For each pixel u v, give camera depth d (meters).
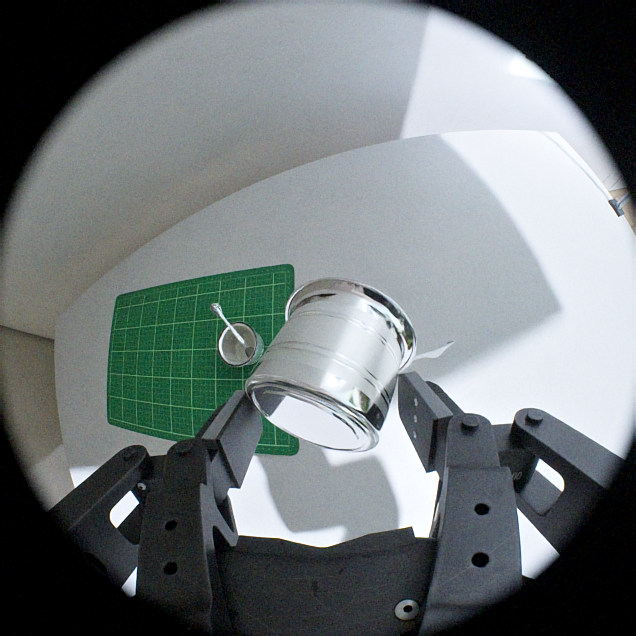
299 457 0.318
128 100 0.241
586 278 0.303
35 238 0.343
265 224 0.423
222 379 0.360
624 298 0.269
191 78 0.268
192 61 0.234
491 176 0.387
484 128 0.555
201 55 0.230
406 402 0.085
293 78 0.344
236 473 0.066
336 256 0.385
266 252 0.407
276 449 0.322
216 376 0.362
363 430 0.067
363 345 0.076
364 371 0.071
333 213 0.407
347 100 0.429
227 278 0.402
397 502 0.280
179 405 0.359
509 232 0.352
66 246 0.444
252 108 0.388
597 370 0.259
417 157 0.420
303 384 0.064
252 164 0.540
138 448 0.053
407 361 0.106
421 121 0.522
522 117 0.488
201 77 0.275
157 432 0.353
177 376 0.373
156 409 0.364
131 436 0.361
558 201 0.350
